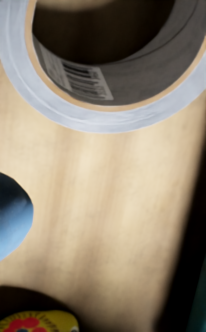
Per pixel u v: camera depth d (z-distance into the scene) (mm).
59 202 390
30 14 273
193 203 414
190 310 444
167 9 334
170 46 325
